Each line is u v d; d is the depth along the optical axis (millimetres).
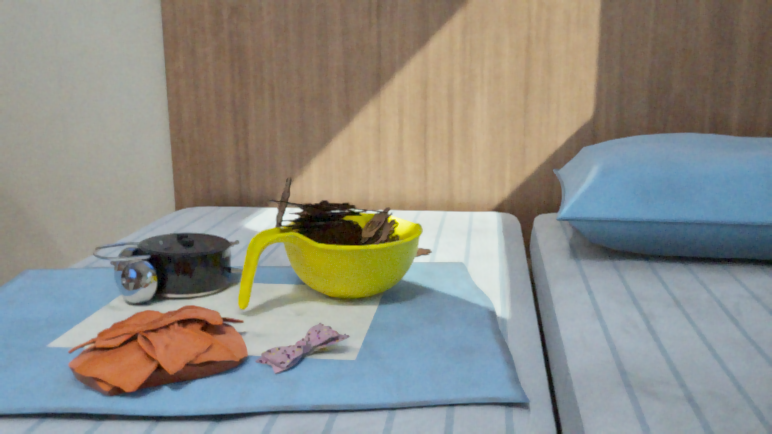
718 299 849
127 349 646
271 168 1433
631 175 974
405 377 649
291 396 616
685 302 842
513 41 1326
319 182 1427
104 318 797
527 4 1310
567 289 902
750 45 1277
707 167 972
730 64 1287
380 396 614
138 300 828
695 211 948
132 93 1458
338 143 1406
